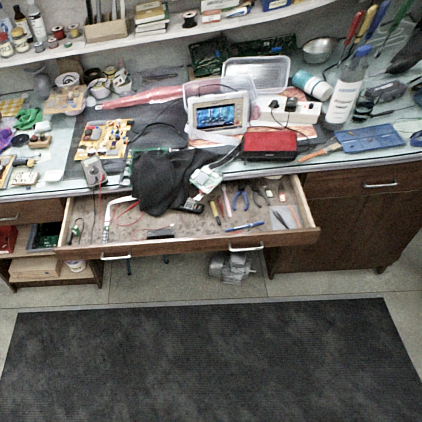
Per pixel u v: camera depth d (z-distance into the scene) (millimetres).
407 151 1280
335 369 1641
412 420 1478
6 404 1811
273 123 1480
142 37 1599
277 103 1452
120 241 1364
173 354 1812
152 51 1861
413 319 1715
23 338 2020
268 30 1759
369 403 1536
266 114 1476
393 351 1643
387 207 1462
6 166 1621
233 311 1896
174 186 1362
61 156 1628
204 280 2042
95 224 1442
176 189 1374
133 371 1796
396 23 1473
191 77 1776
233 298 1943
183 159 1382
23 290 2227
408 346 1647
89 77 1870
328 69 1670
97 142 1612
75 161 1586
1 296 2229
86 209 1503
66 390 1799
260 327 1820
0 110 1947
